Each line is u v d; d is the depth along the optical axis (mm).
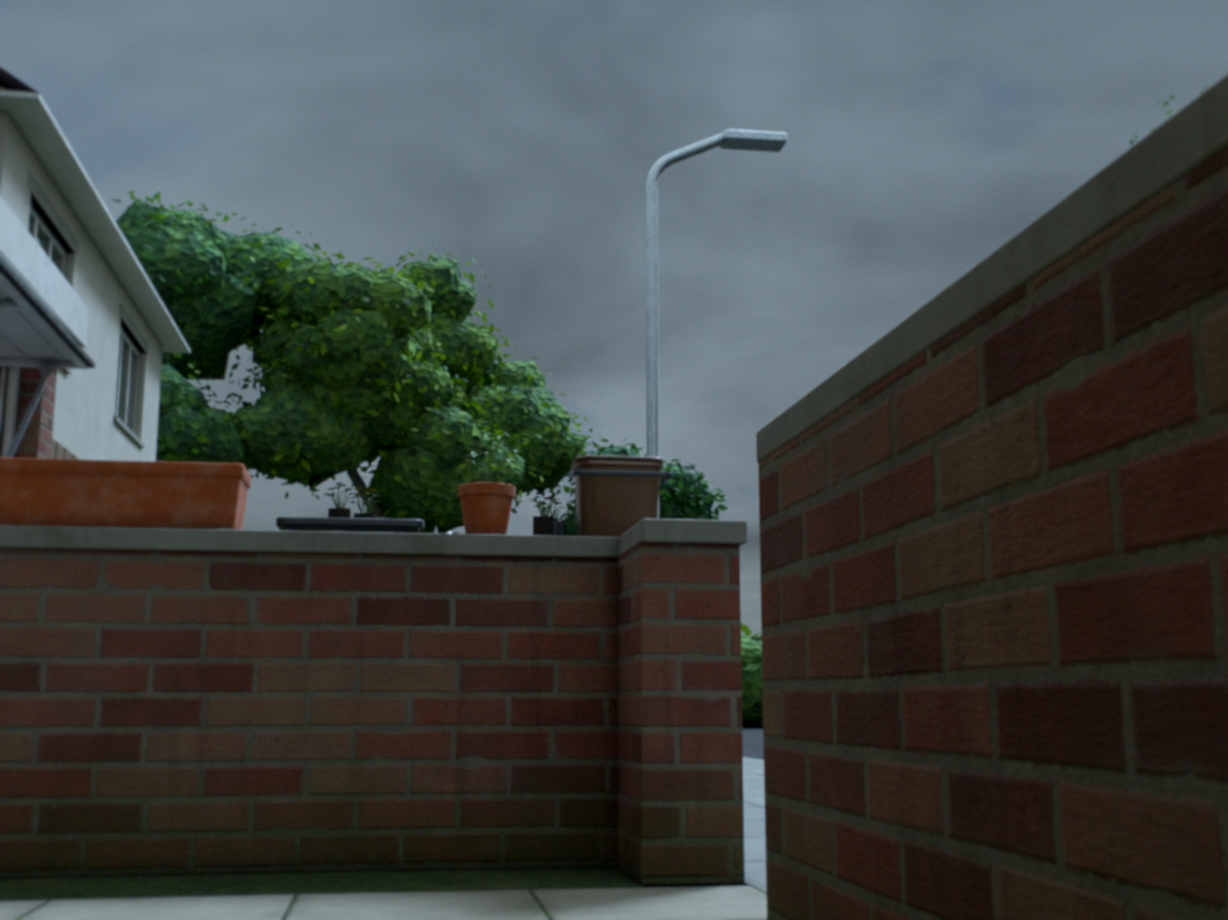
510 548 3268
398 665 3196
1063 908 1066
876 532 1506
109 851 3035
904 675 1411
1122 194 1007
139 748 3082
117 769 3067
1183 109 932
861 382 1571
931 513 1351
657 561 2989
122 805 3056
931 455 1356
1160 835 934
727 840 2905
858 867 1535
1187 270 921
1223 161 884
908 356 1426
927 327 1376
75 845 3027
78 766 3057
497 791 3179
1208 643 885
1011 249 1189
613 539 3308
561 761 3212
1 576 3103
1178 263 932
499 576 3267
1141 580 966
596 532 3361
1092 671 1030
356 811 3126
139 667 3112
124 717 3089
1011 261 1189
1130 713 976
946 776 1297
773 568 1920
